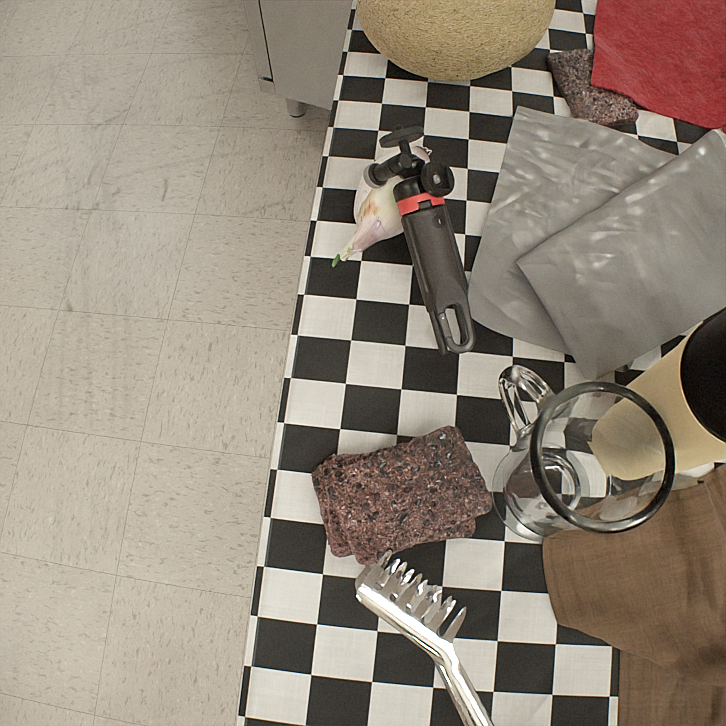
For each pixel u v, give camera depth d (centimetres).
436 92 54.3
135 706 114.8
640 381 35.0
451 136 52.4
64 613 121.0
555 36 57.3
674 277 45.3
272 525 41.0
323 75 142.5
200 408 137.2
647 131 53.1
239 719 36.6
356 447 42.9
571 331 44.4
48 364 140.8
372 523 38.3
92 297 146.9
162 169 160.4
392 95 54.1
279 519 41.2
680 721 36.1
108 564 124.9
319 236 48.8
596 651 38.0
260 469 132.6
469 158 51.5
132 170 160.4
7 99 171.6
